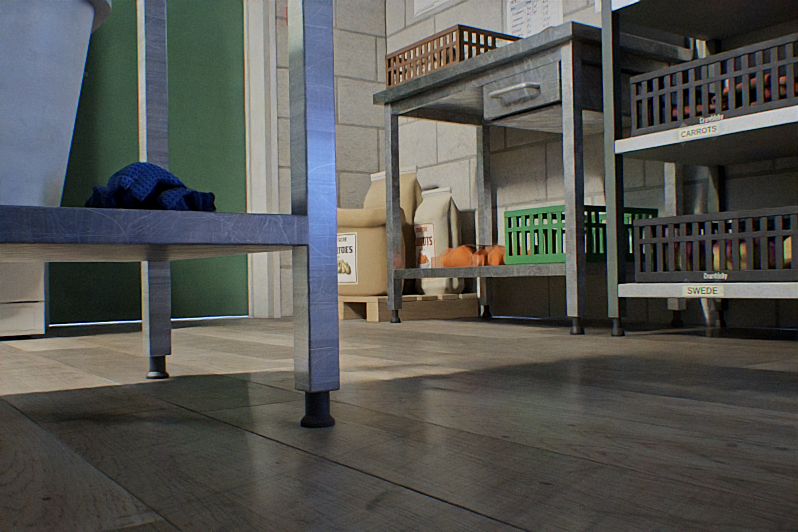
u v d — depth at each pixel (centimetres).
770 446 74.9
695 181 246.8
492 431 84.9
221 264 355.9
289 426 90.1
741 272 184.4
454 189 345.4
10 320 238.8
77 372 149.5
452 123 312.6
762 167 228.4
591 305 282.0
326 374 89.3
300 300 89.7
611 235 210.4
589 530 51.4
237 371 146.0
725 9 209.8
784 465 67.4
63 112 89.6
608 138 210.9
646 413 93.9
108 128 328.8
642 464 68.9
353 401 107.6
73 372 149.6
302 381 89.5
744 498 57.9
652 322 260.7
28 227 71.9
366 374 137.7
